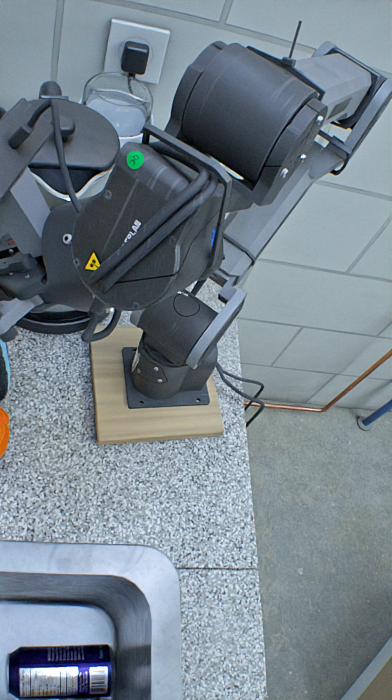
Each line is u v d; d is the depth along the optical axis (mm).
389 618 1460
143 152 228
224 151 272
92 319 292
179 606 496
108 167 473
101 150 475
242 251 489
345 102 380
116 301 251
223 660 482
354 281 1186
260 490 1562
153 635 476
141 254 232
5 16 654
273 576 1440
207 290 715
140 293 245
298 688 1298
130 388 581
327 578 1477
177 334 473
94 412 574
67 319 613
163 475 561
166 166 228
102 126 493
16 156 309
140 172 227
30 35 682
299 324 1337
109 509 527
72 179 606
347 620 1427
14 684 512
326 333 1379
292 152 262
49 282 322
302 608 1414
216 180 222
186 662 472
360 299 1248
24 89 757
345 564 1513
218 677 472
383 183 935
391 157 884
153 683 454
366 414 1819
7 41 687
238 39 701
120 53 705
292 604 1413
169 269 236
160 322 475
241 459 596
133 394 578
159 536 527
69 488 527
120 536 516
